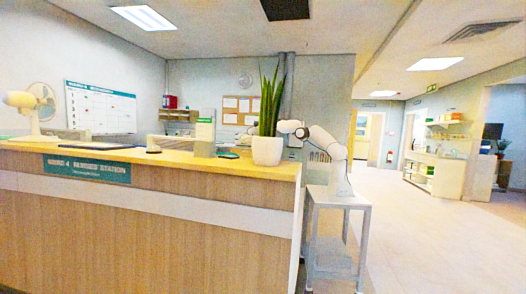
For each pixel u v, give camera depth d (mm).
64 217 1190
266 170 823
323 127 3752
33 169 1214
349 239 2321
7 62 2282
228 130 4223
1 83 2252
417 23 2299
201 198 948
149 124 4132
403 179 5622
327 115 3715
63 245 1212
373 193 4205
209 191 941
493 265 2046
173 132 4557
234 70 4071
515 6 1987
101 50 3151
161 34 3198
